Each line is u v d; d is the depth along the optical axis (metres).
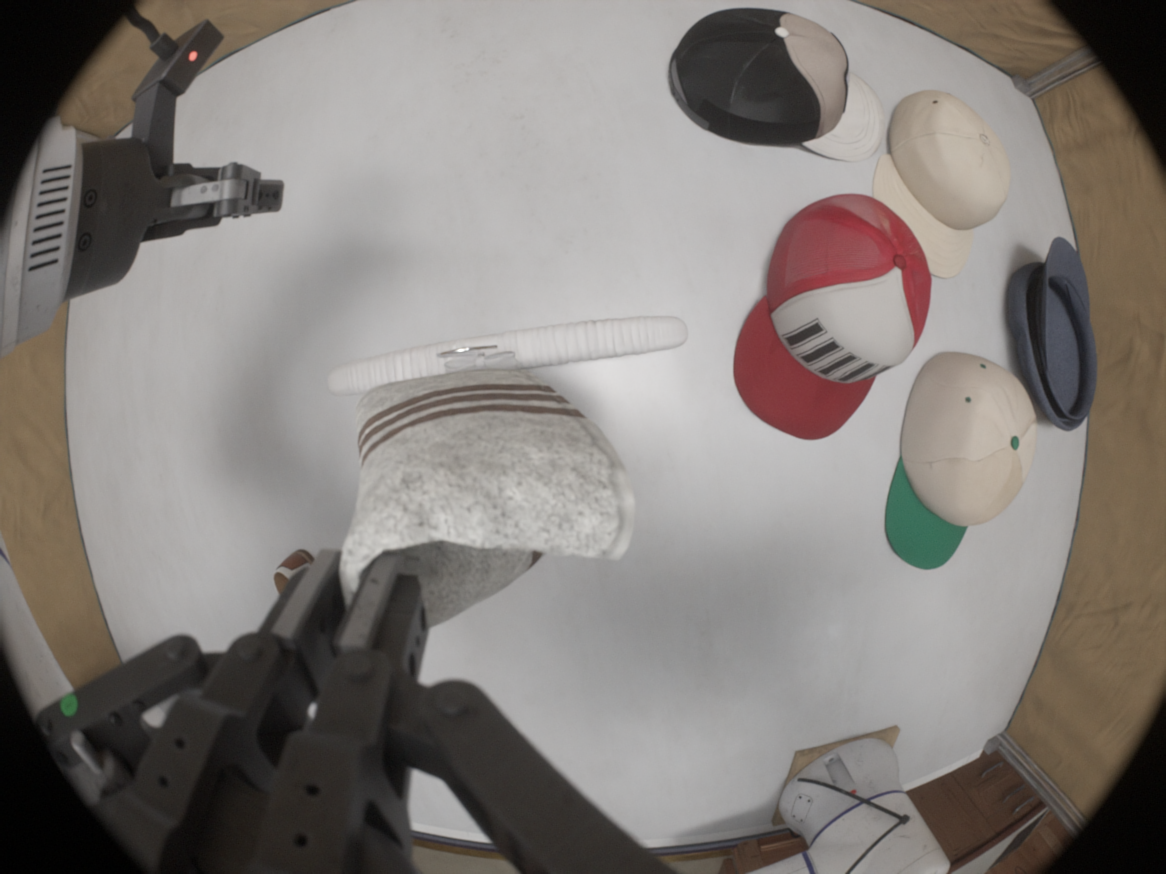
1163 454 0.278
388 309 0.479
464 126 0.453
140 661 0.054
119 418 0.498
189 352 0.485
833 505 0.498
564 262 0.472
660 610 0.514
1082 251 0.432
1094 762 0.243
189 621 0.536
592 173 0.460
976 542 0.503
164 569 0.526
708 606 0.513
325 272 0.474
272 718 0.068
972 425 0.382
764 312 0.450
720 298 0.474
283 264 0.472
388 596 0.100
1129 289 0.329
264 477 0.503
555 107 0.450
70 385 0.493
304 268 0.473
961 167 0.351
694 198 0.461
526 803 0.052
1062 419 0.435
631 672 0.524
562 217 0.466
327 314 0.479
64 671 0.355
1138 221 0.257
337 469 0.500
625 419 0.490
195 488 0.507
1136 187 0.228
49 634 0.346
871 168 0.450
